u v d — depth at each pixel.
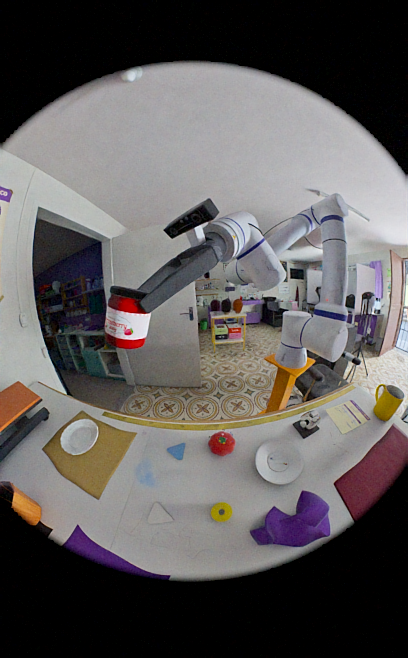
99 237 1.122
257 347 2.576
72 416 0.287
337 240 0.270
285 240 0.389
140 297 0.151
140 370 1.634
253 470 0.159
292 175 0.548
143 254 1.285
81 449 0.174
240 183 0.825
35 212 0.324
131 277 1.354
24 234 0.311
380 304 1.218
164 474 0.171
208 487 0.139
